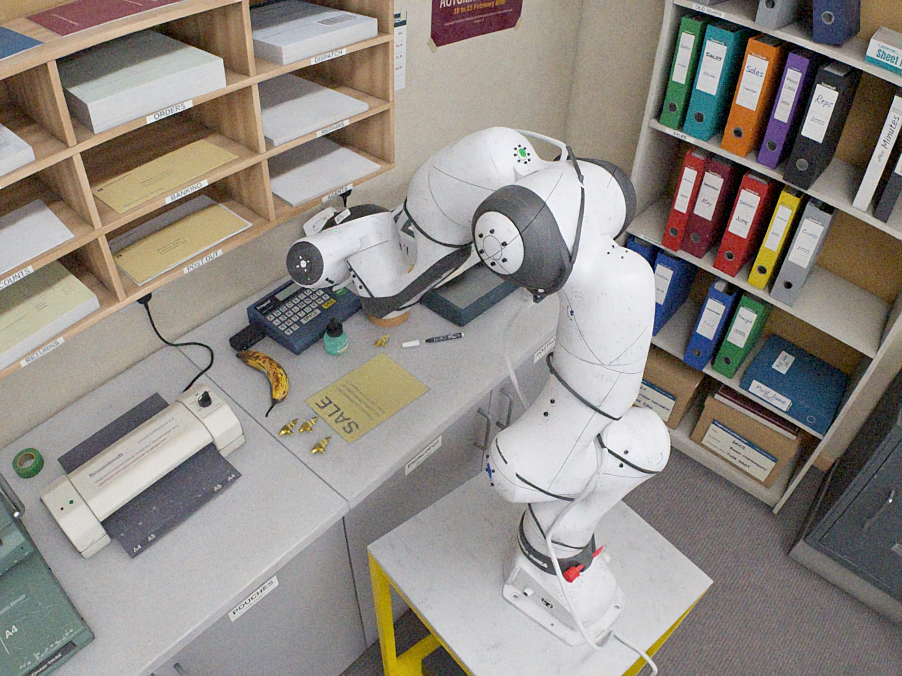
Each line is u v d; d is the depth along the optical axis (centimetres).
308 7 111.1
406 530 113.1
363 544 131.8
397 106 161.9
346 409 127.6
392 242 98.9
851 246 180.3
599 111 222.1
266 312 140.3
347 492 113.6
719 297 187.1
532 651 97.3
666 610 102.6
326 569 124.2
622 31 199.2
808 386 193.3
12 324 84.6
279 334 137.3
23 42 69.3
